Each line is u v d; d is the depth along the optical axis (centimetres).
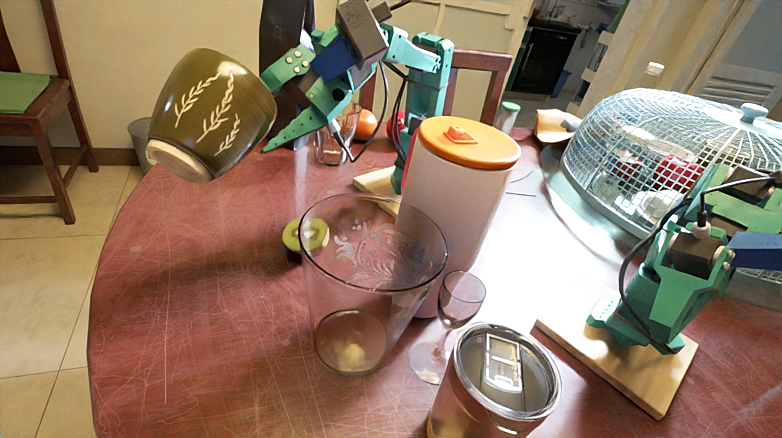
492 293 53.8
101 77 169.6
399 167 63.8
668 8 234.1
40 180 173.4
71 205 153.5
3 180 169.0
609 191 81.5
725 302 61.8
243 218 57.2
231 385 37.0
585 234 70.8
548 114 101.4
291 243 51.2
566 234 69.6
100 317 40.3
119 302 42.1
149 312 41.8
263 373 38.6
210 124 30.1
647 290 41.8
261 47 69.0
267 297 46.3
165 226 52.9
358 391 38.8
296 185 66.7
